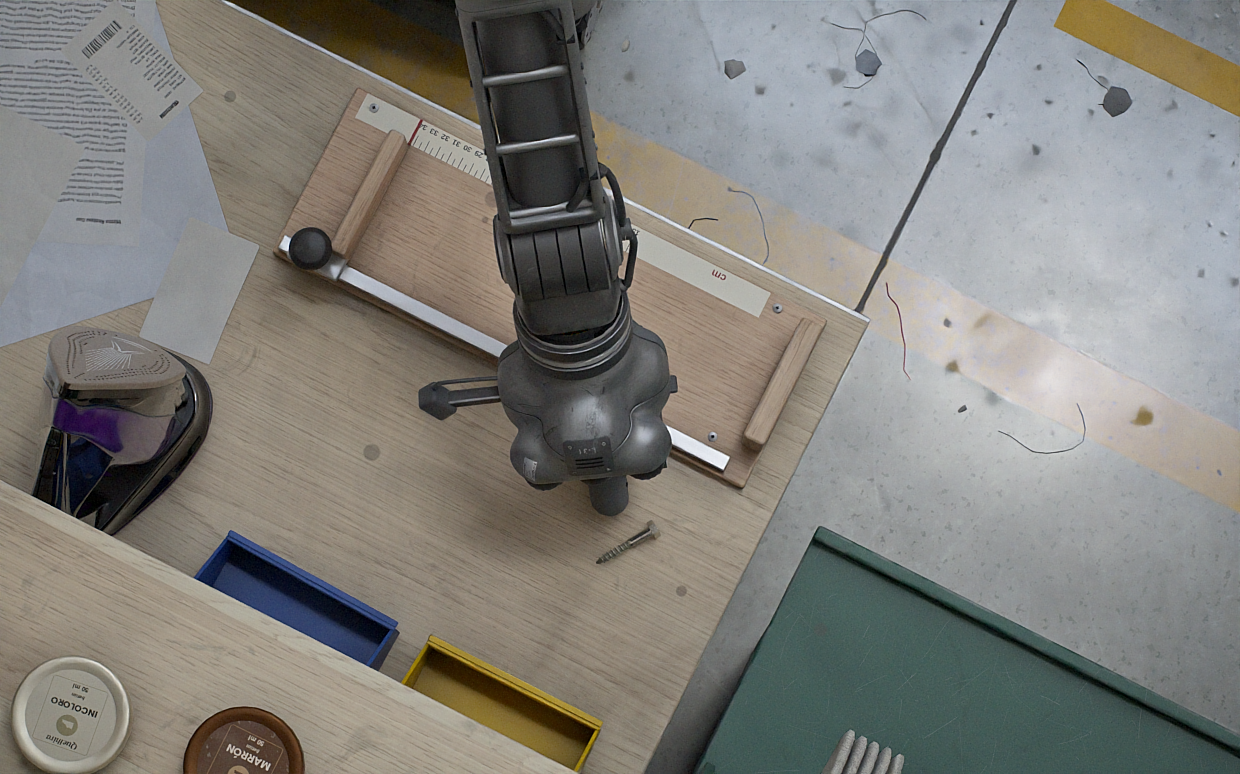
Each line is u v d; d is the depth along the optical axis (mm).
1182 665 3682
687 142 3757
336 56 2858
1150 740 2817
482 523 2802
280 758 2187
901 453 3712
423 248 2817
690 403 2799
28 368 2820
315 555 2799
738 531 2800
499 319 2809
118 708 2192
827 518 3704
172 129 2844
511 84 2310
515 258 2431
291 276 2828
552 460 2570
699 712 3678
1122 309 3731
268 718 2190
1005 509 3704
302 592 2791
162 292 2826
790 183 3750
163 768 2213
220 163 2841
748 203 3748
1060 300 3732
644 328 2589
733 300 2809
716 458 2783
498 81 2301
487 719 2778
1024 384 3721
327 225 2819
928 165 3752
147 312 2825
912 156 3753
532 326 2498
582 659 2787
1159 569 3695
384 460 2809
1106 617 3689
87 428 2563
